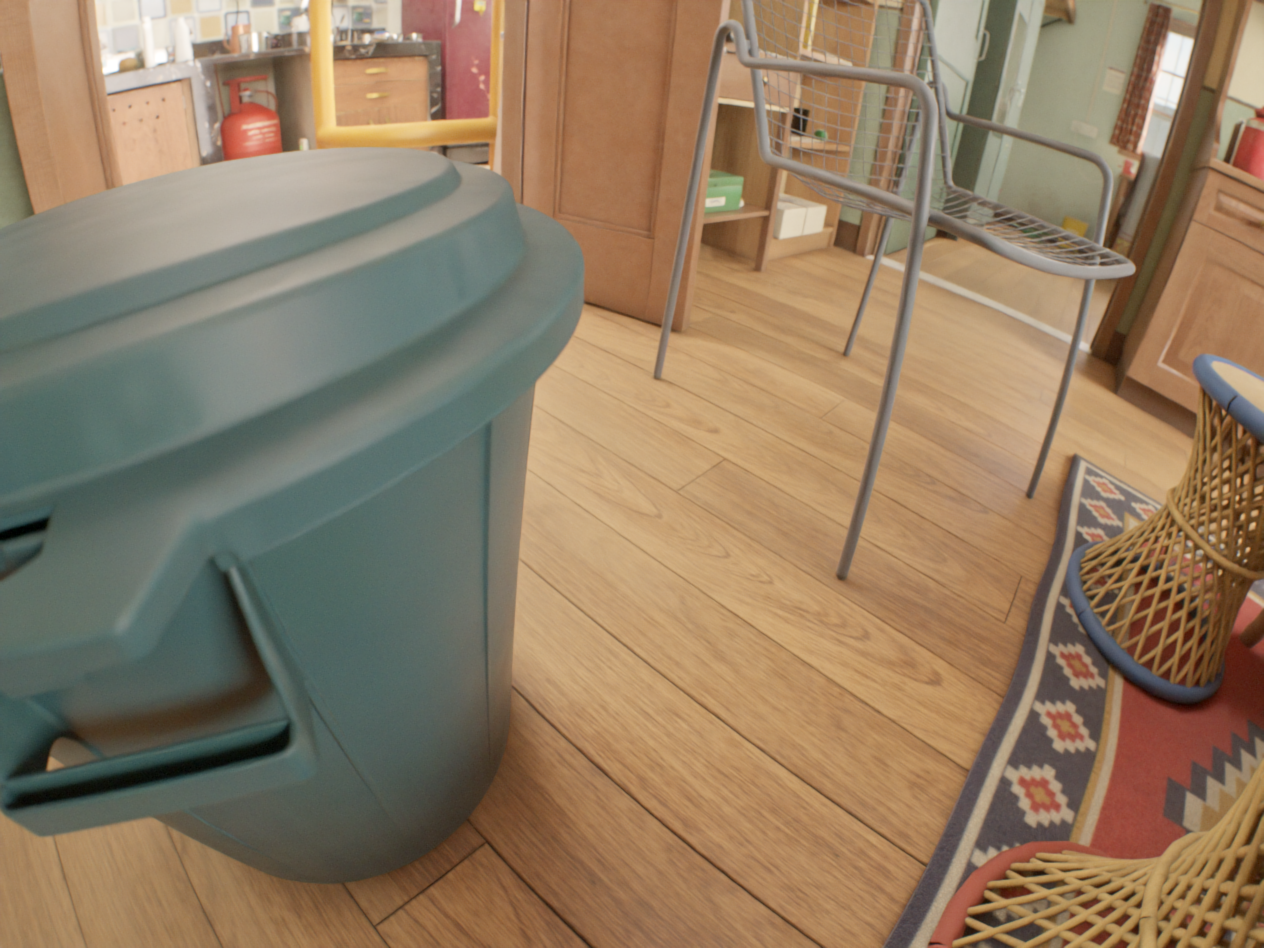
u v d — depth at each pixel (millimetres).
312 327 150
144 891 341
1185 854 231
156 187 261
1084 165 3351
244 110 2150
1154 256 1337
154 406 123
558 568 713
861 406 1102
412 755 300
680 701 577
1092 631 627
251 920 350
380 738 263
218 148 2029
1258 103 888
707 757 527
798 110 1779
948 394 1198
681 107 1005
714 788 502
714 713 568
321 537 171
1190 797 443
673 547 756
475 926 384
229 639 164
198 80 1792
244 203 193
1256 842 156
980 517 852
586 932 389
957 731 549
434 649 265
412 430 157
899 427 1053
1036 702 562
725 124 1669
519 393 201
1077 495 909
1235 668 587
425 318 186
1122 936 229
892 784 503
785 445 966
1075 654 617
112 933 303
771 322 1405
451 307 198
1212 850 202
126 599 93
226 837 260
